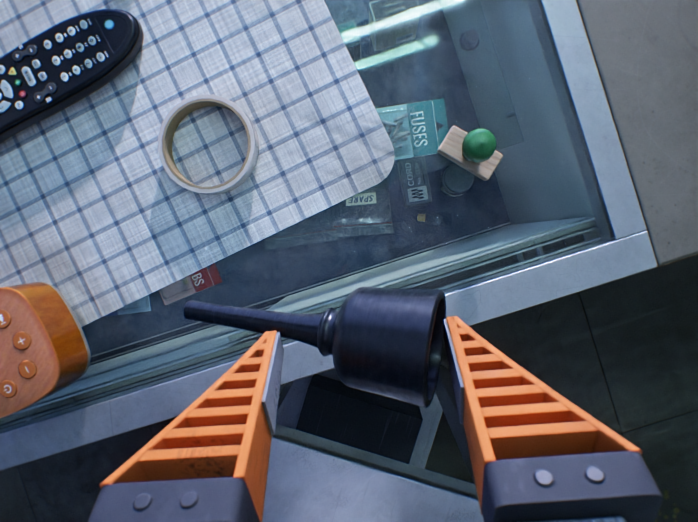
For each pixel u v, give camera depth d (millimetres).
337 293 632
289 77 488
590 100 480
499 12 646
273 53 487
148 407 510
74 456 1473
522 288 490
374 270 846
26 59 470
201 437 153
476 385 163
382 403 1200
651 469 1407
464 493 648
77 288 504
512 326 1407
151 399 509
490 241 671
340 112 487
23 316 443
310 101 488
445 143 470
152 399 509
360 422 1179
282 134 490
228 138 492
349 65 485
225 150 493
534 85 612
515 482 128
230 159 493
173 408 509
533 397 154
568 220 607
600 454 132
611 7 476
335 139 488
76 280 504
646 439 1404
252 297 926
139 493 136
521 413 147
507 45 655
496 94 759
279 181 492
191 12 489
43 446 516
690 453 1401
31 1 495
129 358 813
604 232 504
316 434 1184
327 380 1252
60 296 489
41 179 502
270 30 487
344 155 489
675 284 1384
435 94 898
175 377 520
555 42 480
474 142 423
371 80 902
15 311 443
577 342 1401
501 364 168
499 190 901
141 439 1462
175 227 498
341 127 488
